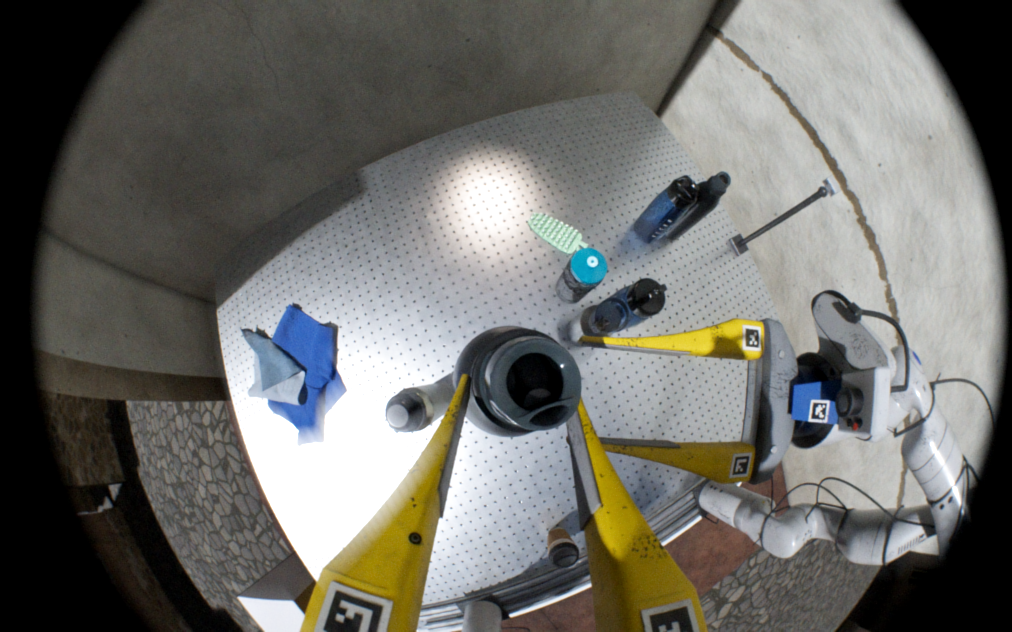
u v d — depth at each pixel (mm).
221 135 444
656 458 147
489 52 710
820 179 689
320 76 514
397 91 709
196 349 788
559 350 116
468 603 491
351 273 674
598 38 765
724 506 475
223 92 344
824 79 426
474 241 707
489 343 136
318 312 650
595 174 769
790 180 837
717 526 1274
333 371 618
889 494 430
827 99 468
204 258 742
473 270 692
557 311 684
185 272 703
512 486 599
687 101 1128
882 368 70
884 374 68
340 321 649
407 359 643
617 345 167
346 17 395
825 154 611
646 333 686
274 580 546
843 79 347
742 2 487
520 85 900
